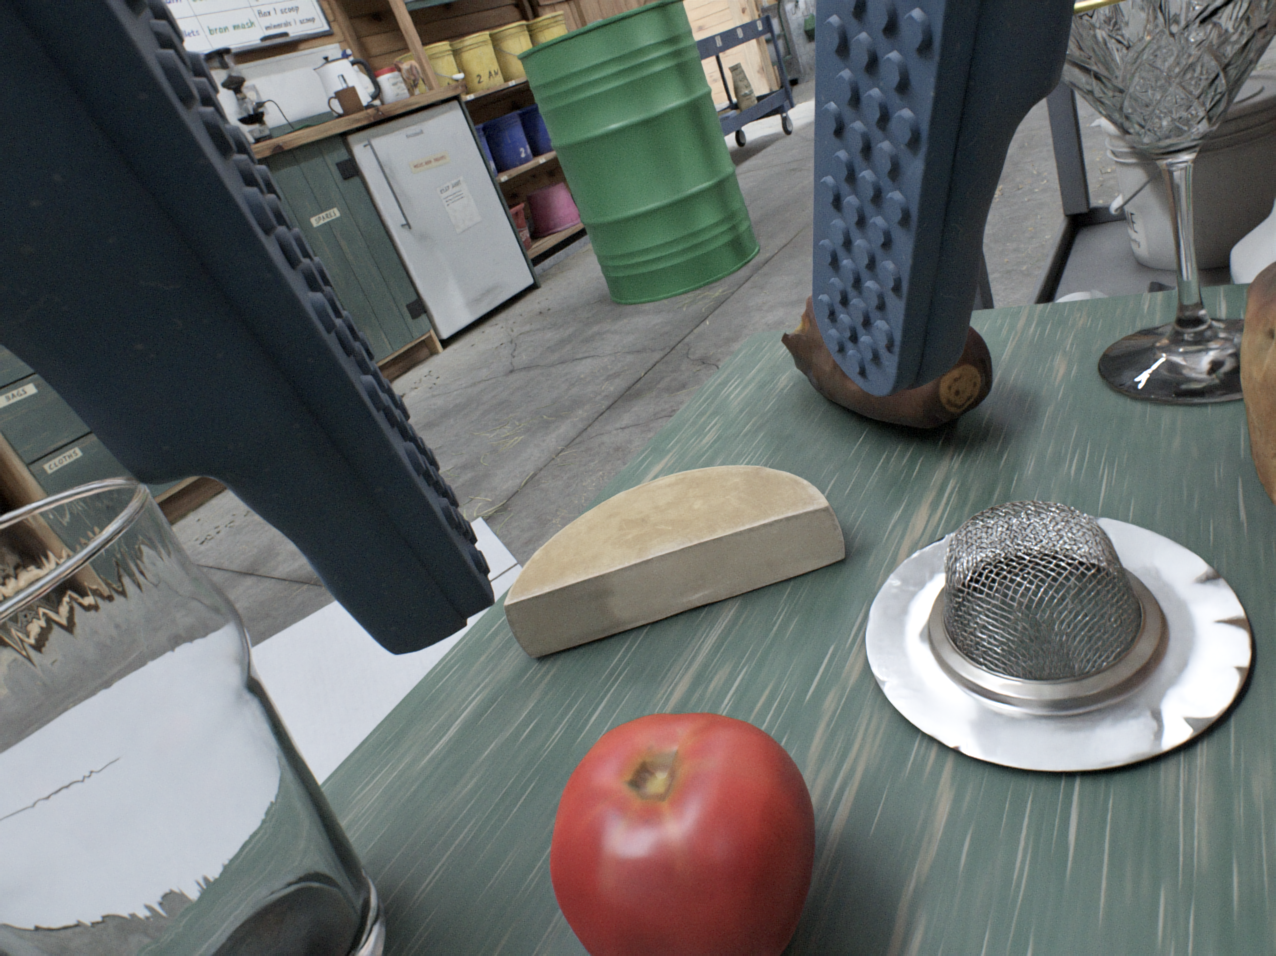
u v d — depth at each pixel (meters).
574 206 4.155
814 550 0.323
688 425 0.489
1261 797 0.195
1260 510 0.278
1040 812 0.209
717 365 2.069
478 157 3.300
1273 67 2.895
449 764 0.295
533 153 4.126
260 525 2.106
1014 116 0.069
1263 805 0.193
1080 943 0.180
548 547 0.354
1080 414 0.364
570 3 4.607
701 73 2.678
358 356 0.061
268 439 0.052
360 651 1.400
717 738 0.194
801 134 5.132
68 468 2.106
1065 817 0.206
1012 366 0.424
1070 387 0.387
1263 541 0.265
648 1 5.199
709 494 0.352
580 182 2.707
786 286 2.464
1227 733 0.212
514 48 3.907
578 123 2.577
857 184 0.080
